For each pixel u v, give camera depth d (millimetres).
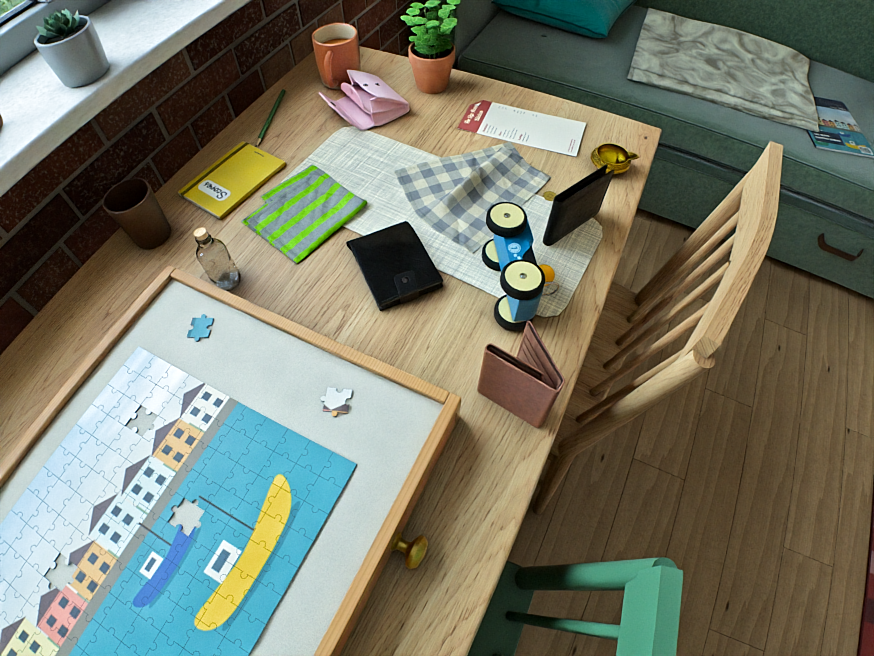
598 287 653
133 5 727
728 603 1080
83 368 529
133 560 431
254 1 950
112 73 614
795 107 1321
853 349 1437
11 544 433
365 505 464
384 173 766
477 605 458
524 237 606
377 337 614
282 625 408
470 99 872
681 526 1179
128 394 520
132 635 397
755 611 1067
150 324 570
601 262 675
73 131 589
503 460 533
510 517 502
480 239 692
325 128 831
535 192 741
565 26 1524
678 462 1265
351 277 663
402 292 622
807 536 1151
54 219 750
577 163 781
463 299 643
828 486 1216
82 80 592
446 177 758
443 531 495
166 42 661
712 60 1456
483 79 906
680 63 1438
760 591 1090
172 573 426
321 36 855
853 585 1081
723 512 1193
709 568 1124
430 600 461
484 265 669
